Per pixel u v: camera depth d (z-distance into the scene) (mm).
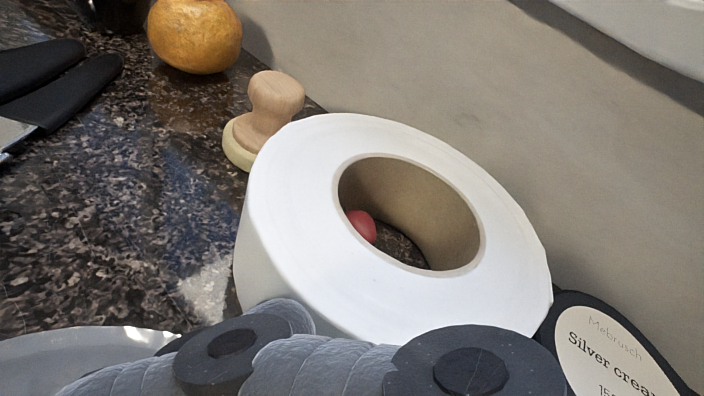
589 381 174
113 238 174
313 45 306
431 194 221
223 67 282
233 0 334
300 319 110
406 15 252
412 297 145
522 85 230
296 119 296
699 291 221
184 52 256
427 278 155
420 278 153
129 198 193
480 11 225
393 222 245
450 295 153
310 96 331
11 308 141
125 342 137
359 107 306
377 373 51
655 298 236
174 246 184
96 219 178
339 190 206
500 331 55
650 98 194
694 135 191
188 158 227
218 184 221
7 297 143
